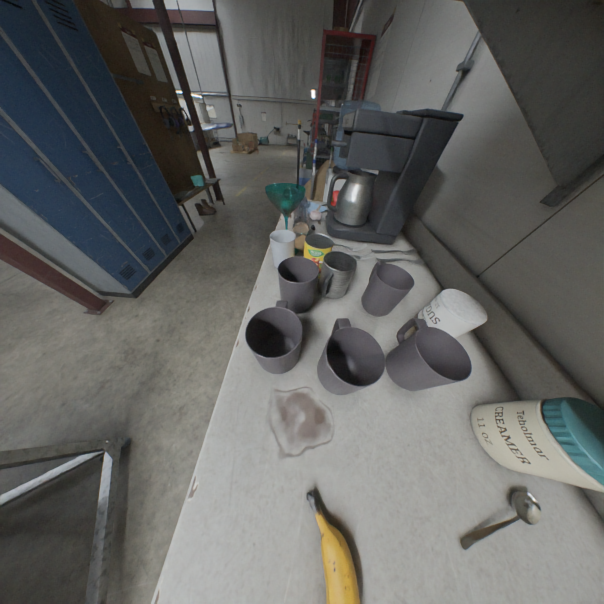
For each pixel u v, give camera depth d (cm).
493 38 14.5
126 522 64.4
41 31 75.6
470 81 41.2
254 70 890.1
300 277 37.7
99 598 47.8
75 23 86.6
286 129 1095.3
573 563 15.6
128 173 127.4
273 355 29.7
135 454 79.1
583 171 21.9
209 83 933.8
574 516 17.9
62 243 97.4
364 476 20.0
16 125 72.7
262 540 16.1
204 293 156.5
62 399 91.4
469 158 41.3
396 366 25.7
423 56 61.0
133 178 131.9
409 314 38.8
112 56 130.4
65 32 83.5
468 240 41.1
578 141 19.5
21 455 46.0
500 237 33.6
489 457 21.6
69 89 88.3
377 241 59.2
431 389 27.6
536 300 27.3
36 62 75.6
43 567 55.0
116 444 74.2
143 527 64.0
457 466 20.9
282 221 67.5
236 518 17.1
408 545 16.3
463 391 27.6
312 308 38.2
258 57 852.2
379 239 58.4
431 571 15.2
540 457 16.4
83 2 108.8
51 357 106.7
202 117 866.0
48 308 133.0
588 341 21.3
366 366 24.8
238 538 16.1
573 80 15.9
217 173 478.3
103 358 109.5
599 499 18.0
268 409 24.6
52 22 78.5
